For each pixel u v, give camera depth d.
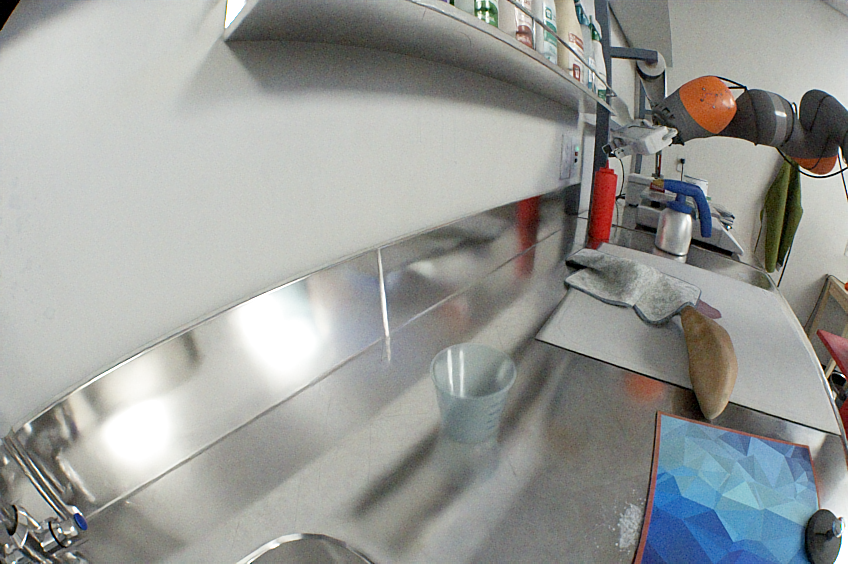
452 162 0.396
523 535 0.165
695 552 0.120
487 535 0.167
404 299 0.375
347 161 0.276
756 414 0.213
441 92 0.339
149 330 0.169
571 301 0.436
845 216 0.811
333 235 0.290
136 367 0.152
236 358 0.223
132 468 0.147
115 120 0.106
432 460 0.223
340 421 0.254
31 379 0.077
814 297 1.152
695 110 0.439
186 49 0.125
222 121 0.173
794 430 0.175
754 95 0.366
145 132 0.129
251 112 0.189
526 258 0.587
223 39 0.143
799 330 0.327
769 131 0.371
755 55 0.893
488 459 0.223
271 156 0.216
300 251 0.266
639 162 1.731
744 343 0.319
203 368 0.200
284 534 0.157
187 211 0.175
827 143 0.279
